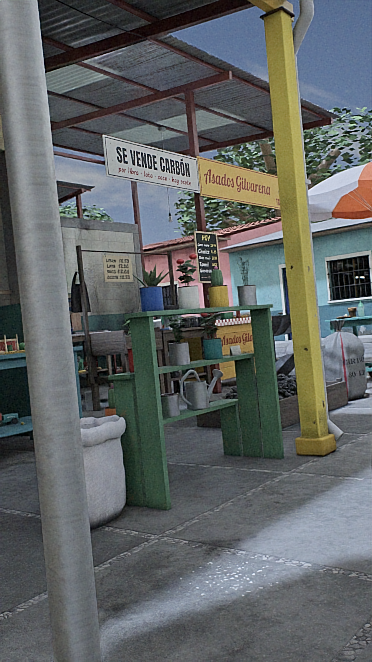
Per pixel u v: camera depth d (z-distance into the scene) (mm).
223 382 8586
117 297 10763
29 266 439
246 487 3066
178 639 1649
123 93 7740
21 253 440
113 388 3071
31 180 437
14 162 439
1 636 1768
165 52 6459
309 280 3640
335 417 4865
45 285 439
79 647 442
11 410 5531
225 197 7652
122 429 2785
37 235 437
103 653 1617
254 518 2579
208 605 1828
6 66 438
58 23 4324
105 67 6858
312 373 3607
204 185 7326
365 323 6583
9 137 439
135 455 2905
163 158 6767
